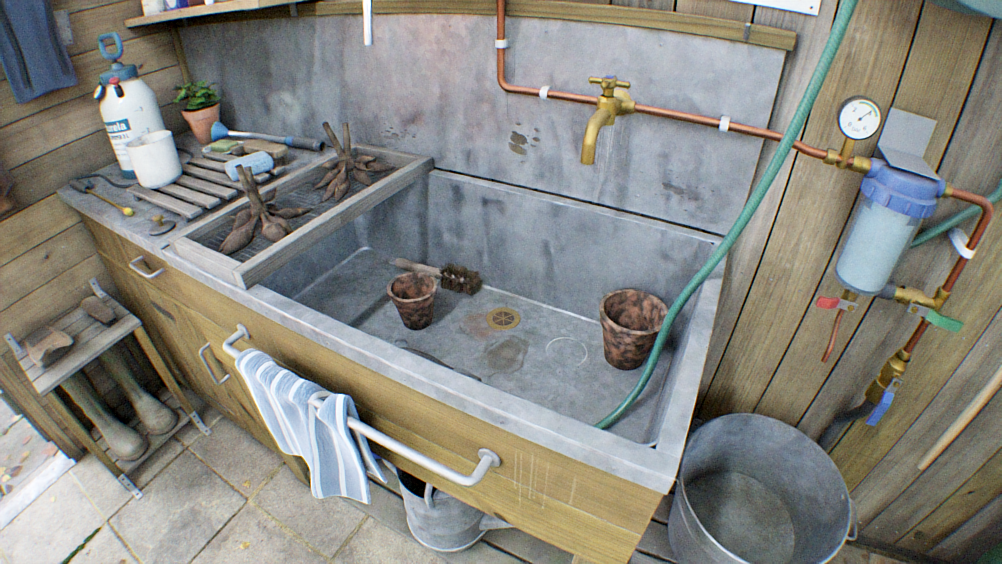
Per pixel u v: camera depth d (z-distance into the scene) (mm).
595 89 801
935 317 619
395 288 1001
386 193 936
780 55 630
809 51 619
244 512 1211
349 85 1051
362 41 964
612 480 499
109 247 1105
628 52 738
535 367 935
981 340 693
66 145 1041
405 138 1062
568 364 943
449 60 898
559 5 735
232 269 675
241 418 1279
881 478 966
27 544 993
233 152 1118
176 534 1124
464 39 857
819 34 599
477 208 1040
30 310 1050
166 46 1222
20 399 1053
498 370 927
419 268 1139
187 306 978
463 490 698
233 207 847
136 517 1144
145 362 1429
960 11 449
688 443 882
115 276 1233
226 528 1163
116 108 947
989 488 821
